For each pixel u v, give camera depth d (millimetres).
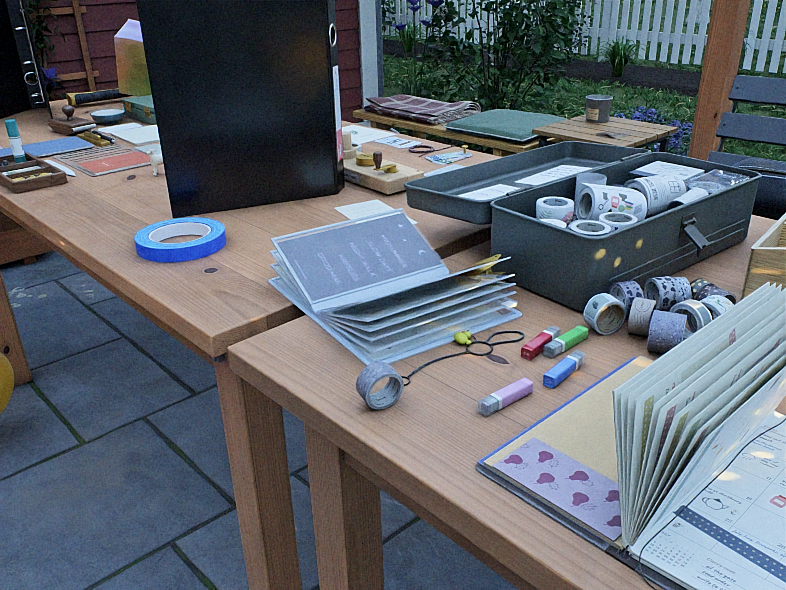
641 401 423
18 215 1158
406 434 584
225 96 1028
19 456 1744
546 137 2499
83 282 2662
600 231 742
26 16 1691
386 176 1151
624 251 762
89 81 2977
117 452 1750
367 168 1195
